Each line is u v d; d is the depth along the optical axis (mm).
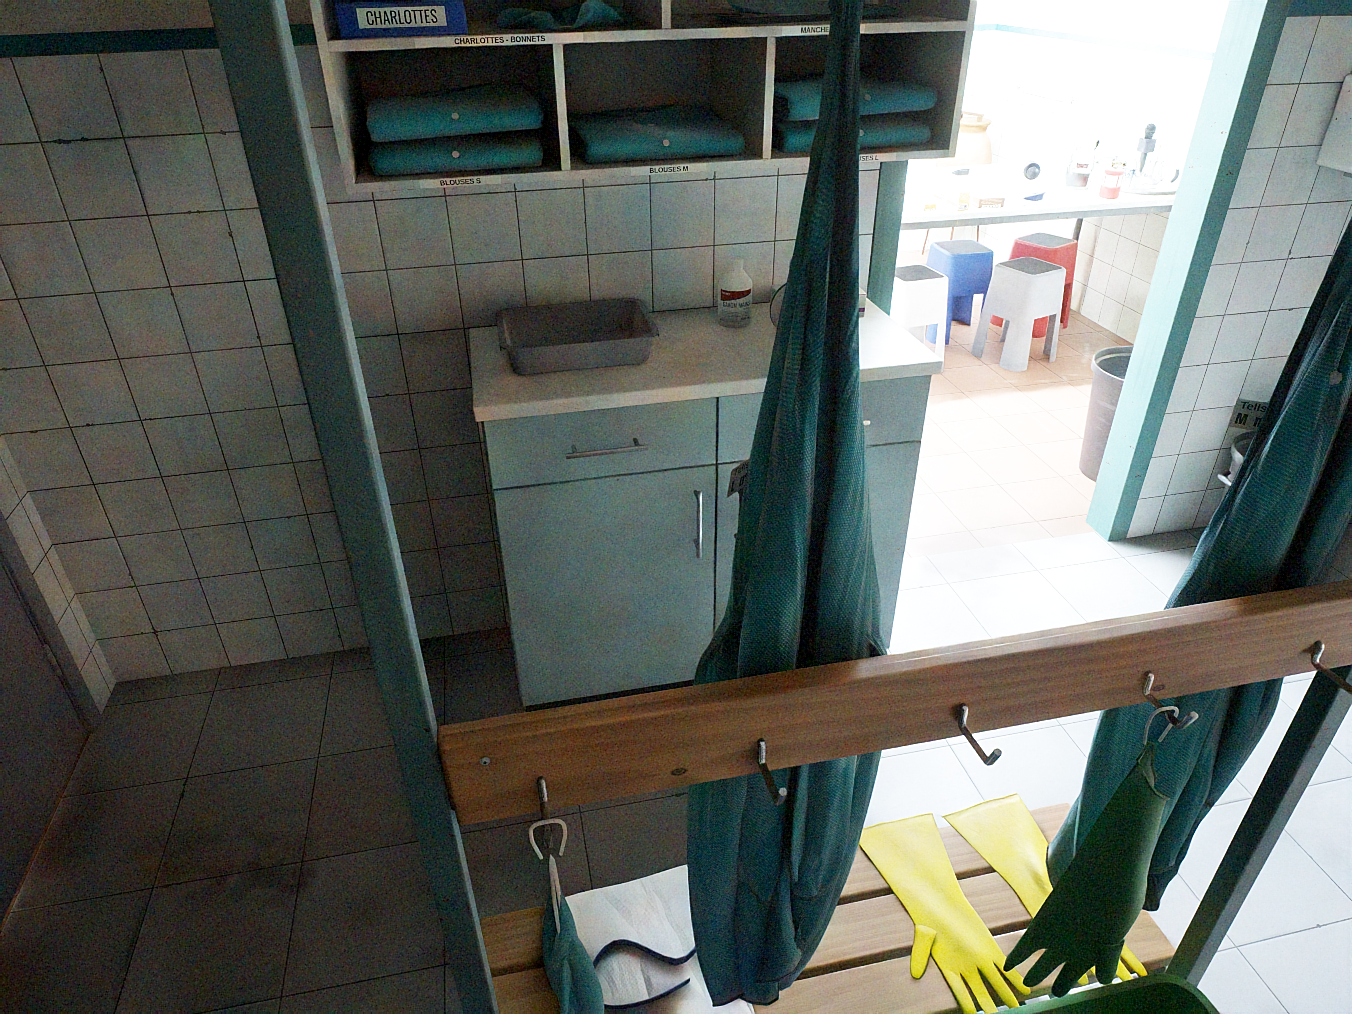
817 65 1929
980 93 5241
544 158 1658
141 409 2016
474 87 1720
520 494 1846
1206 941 1121
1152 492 2811
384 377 2096
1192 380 2610
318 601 2378
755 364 1871
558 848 1921
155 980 1679
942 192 3607
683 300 2152
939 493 3146
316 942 1742
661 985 1169
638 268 2088
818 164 586
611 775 714
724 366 1865
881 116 1760
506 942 1267
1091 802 1027
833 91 555
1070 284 4368
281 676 2391
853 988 1204
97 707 2261
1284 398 813
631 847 1920
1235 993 1630
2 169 1718
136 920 1785
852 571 722
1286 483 792
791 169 2042
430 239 1956
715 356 1911
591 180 1962
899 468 2016
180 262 1873
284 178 451
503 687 2345
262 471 2154
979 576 2729
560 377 1828
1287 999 1618
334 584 2361
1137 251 4192
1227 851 1065
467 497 2309
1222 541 833
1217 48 2215
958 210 3531
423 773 685
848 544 706
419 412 2160
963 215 3535
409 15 1407
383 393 2116
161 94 1710
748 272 2150
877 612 789
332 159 1832
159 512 2153
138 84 1694
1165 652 781
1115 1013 1114
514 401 1733
